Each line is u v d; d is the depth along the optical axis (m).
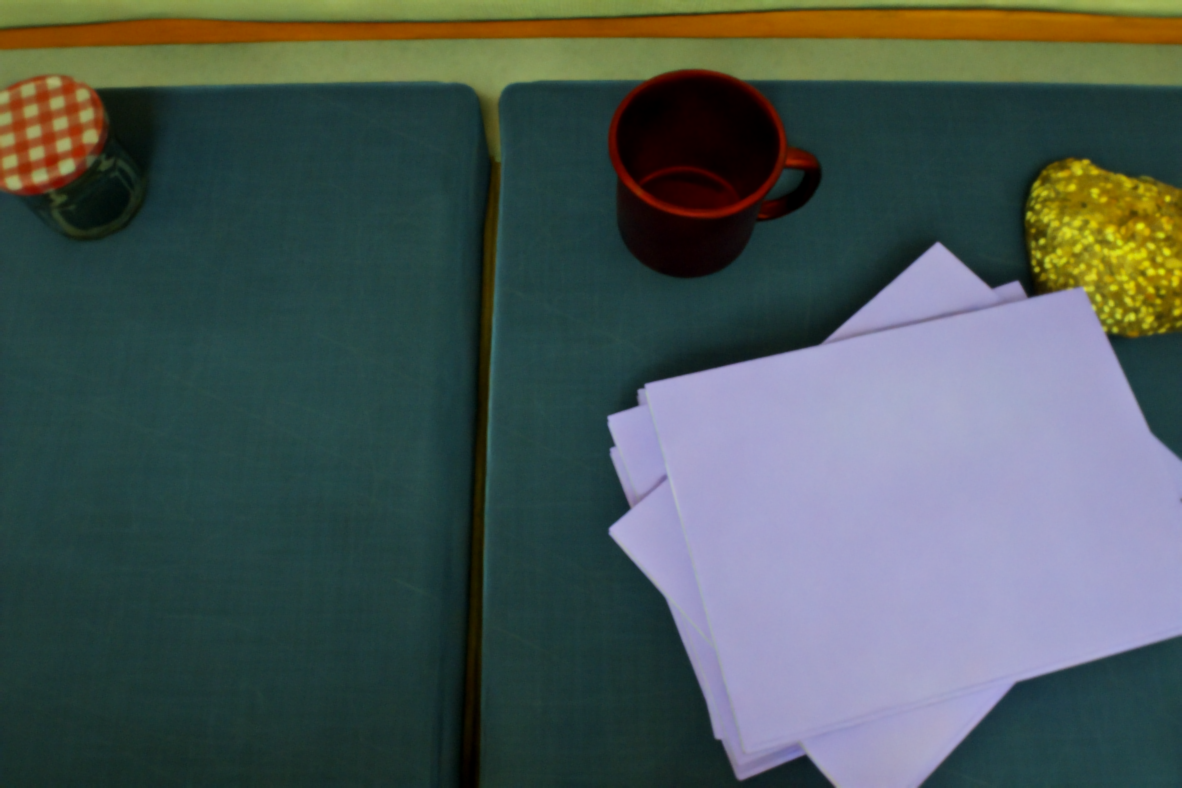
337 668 0.449
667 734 0.438
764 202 0.526
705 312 0.518
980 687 0.394
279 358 0.507
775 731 0.387
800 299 0.520
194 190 0.546
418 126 0.562
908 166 0.552
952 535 0.417
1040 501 0.423
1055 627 0.402
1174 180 0.550
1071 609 0.405
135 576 0.465
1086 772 0.431
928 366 0.447
